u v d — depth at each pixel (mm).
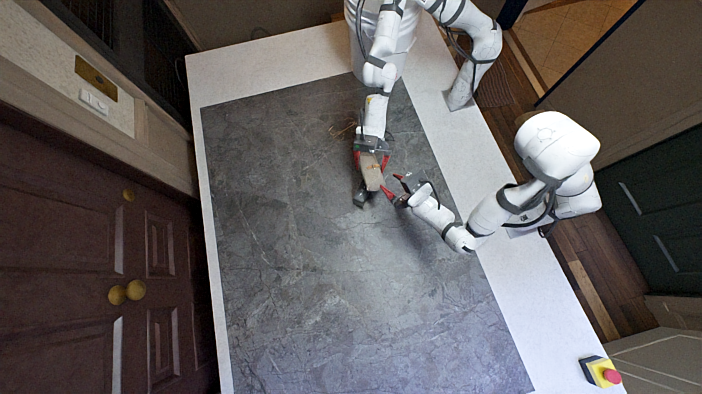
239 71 1282
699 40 1220
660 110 1414
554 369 876
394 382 872
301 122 1186
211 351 1196
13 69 610
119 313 789
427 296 951
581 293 1744
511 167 2029
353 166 1115
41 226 654
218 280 983
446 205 1055
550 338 904
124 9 1117
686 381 1138
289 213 1057
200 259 1286
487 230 610
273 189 1090
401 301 948
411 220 1038
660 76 1380
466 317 928
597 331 1674
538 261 982
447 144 1139
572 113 1887
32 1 701
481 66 974
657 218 1603
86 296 712
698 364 1226
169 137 1185
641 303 1720
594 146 407
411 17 938
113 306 780
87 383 665
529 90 2242
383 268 984
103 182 856
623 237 1825
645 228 1680
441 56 1287
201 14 1744
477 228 620
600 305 1720
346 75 1262
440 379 872
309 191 1084
